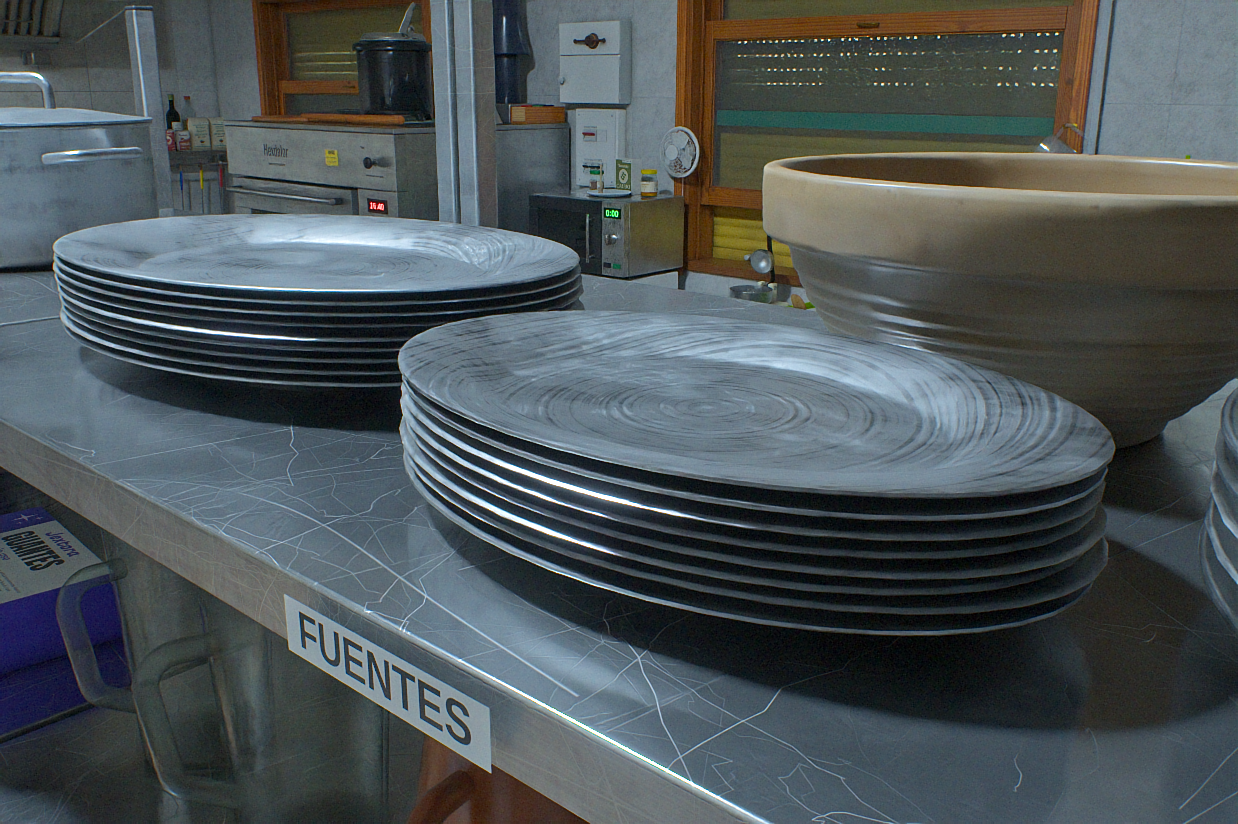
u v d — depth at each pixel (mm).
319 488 479
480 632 354
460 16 1022
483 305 580
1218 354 476
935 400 424
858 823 263
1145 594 382
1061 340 466
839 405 433
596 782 303
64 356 707
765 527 313
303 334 571
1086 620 363
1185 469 506
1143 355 466
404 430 457
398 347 561
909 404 430
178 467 504
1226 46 2943
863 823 263
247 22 6107
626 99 4345
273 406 599
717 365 494
